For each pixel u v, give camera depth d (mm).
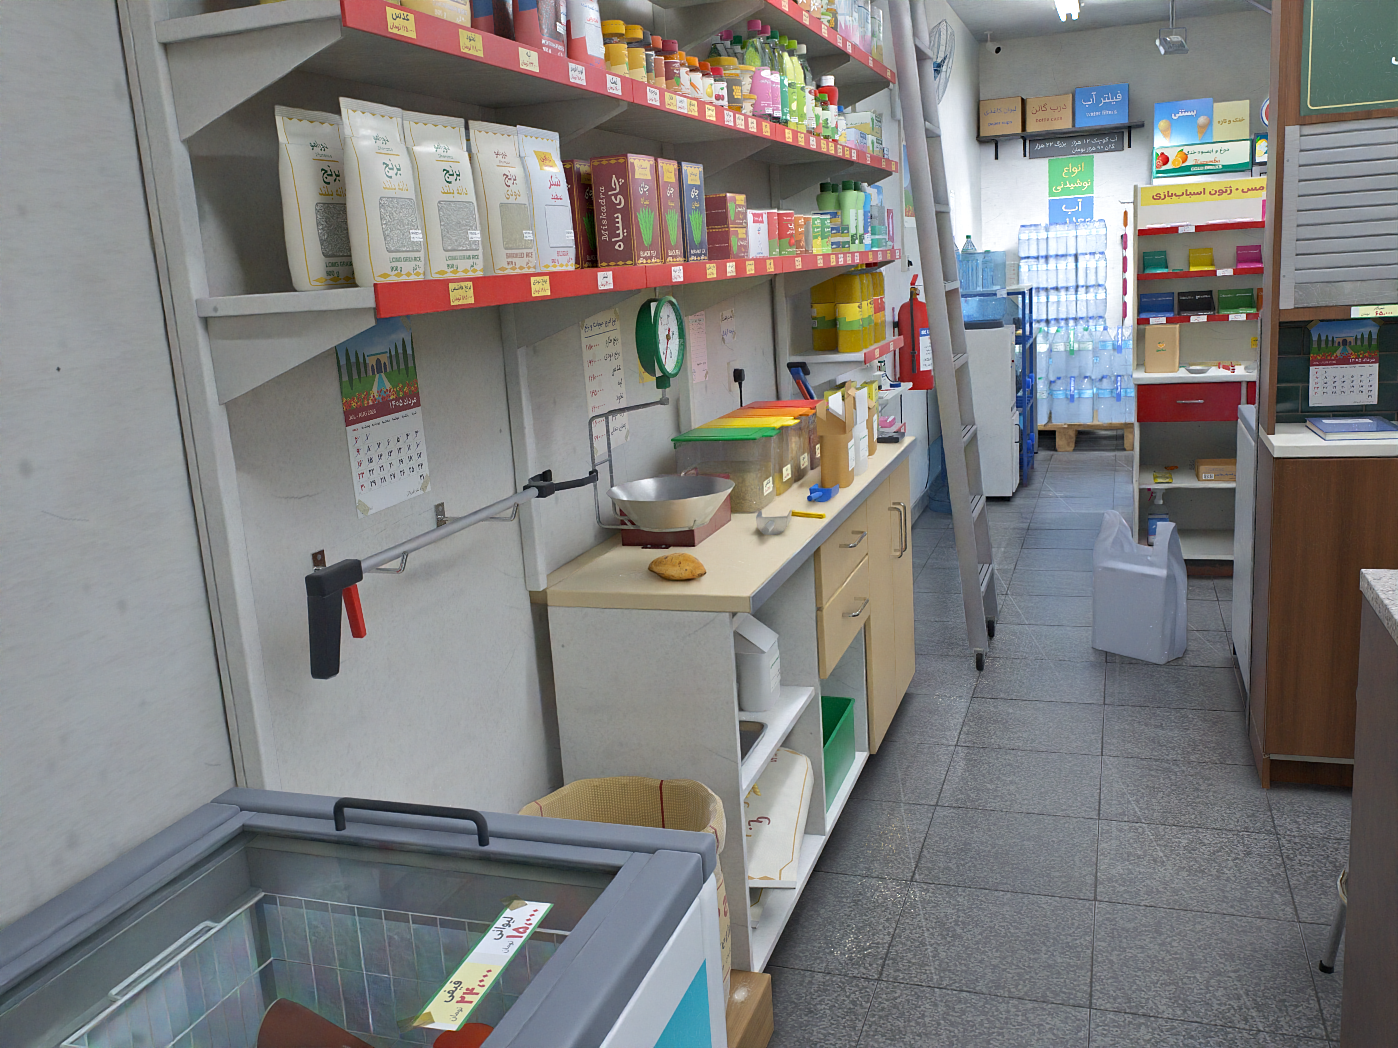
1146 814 3049
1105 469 7574
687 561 2231
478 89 1831
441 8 1479
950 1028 2267
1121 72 8936
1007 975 2419
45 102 1265
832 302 3966
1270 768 3181
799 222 3151
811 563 2719
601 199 2092
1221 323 5289
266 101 1563
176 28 1329
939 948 2528
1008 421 6729
